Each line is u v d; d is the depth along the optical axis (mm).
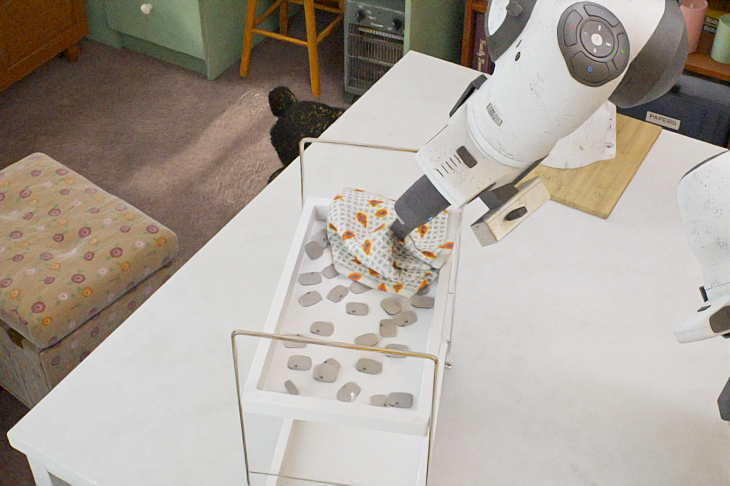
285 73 3270
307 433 1242
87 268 2007
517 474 1232
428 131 1760
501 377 1346
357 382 1028
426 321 1093
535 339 1398
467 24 2848
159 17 3158
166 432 1274
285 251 1527
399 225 1111
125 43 3367
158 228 2104
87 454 1248
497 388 1332
